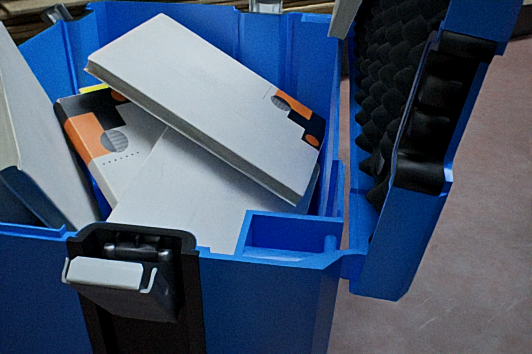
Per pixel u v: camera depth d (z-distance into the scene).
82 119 0.437
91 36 0.537
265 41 0.550
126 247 0.220
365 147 0.290
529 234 0.535
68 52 0.510
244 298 0.218
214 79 0.496
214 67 0.513
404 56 0.229
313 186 0.495
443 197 0.184
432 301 0.450
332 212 0.282
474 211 0.569
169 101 0.433
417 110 0.175
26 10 0.574
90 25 0.532
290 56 0.564
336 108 0.327
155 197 0.410
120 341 0.258
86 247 0.218
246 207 0.445
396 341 0.411
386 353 0.401
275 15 0.535
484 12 0.148
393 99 0.226
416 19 0.211
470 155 0.680
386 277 0.202
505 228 0.543
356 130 0.341
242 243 0.217
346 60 0.909
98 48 0.556
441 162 0.184
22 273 0.228
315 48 0.528
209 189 0.438
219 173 0.452
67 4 0.599
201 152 0.456
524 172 0.646
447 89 0.167
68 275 0.187
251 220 0.233
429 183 0.179
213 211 0.428
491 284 0.469
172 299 0.221
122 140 0.444
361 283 0.205
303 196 0.482
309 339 0.226
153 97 0.425
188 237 0.219
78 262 0.189
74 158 0.454
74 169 0.431
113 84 0.431
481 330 0.422
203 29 0.565
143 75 0.440
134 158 0.439
